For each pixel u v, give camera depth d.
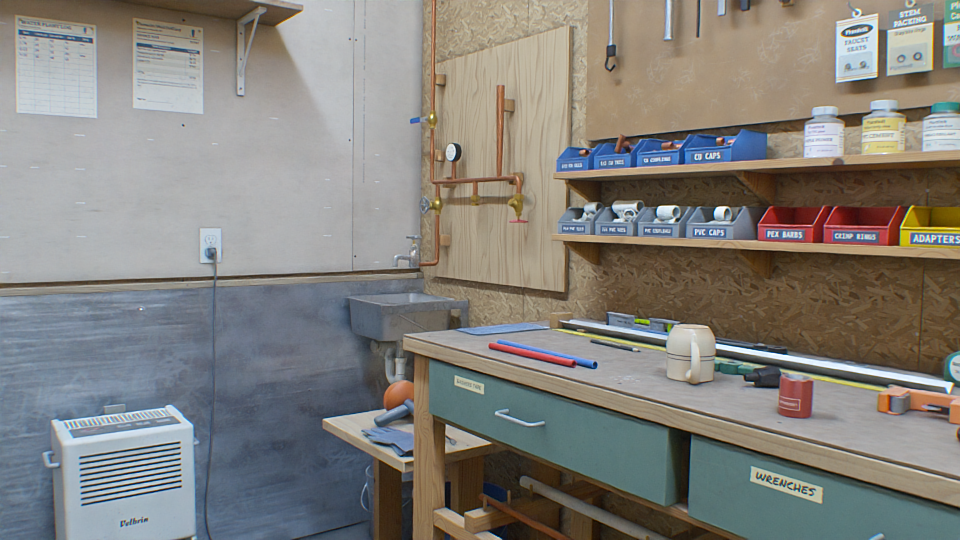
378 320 2.474
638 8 1.946
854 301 1.526
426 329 2.543
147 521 1.987
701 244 1.639
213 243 2.406
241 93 2.425
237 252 2.463
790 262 1.642
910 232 1.282
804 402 1.065
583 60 2.147
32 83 2.066
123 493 1.946
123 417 2.096
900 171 1.443
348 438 2.162
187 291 2.342
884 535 0.893
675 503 1.198
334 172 2.659
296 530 2.619
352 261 2.729
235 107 2.428
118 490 1.938
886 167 1.410
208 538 2.427
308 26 2.563
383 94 2.760
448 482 2.480
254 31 2.317
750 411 1.108
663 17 1.881
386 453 1.981
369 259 2.768
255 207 2.491
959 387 1.277
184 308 2.339
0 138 2.028
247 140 2.459
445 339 1.745
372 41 2.718
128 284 2.232
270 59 2.489
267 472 2.541
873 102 1.375
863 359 1.514
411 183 2.858
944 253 1.234
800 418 1.069
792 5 1.594
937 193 1.388
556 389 1.368
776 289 1.672
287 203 2.559
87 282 2.201
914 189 1.422
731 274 1.767
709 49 1.772
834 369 1.345
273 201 2.528
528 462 2.400
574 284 2.205
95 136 2.177
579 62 2.160
